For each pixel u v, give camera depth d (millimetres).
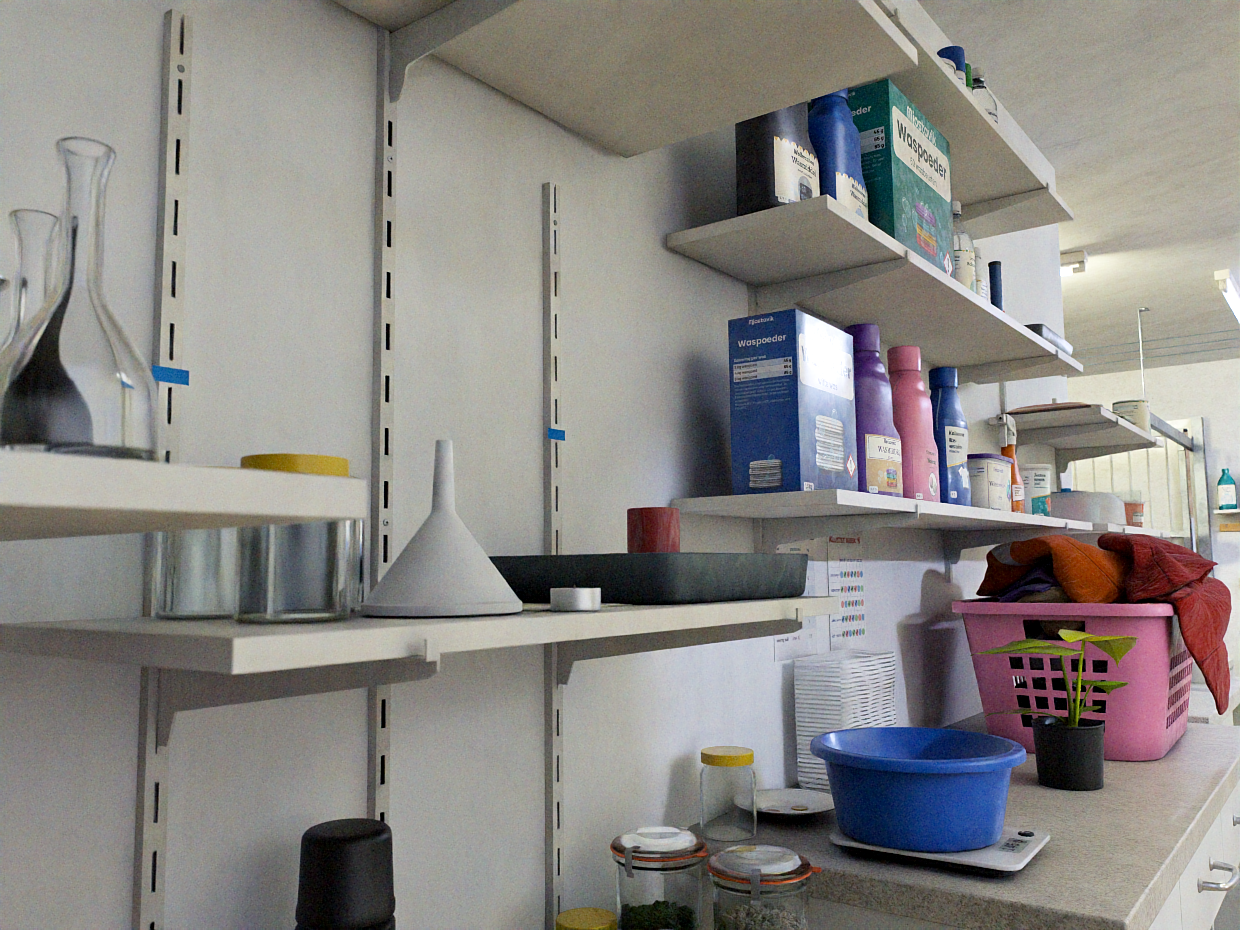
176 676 738
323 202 919
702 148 1473
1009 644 1550
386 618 673
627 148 1260
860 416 1466
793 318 1265
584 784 1158
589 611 741
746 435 1291
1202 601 1725
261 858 823
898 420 1624
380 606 675
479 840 1020
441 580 680
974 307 1689
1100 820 1321
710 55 1033
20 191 709
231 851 802
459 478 1032
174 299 783
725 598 921
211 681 710
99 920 717
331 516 422
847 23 975
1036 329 2050
